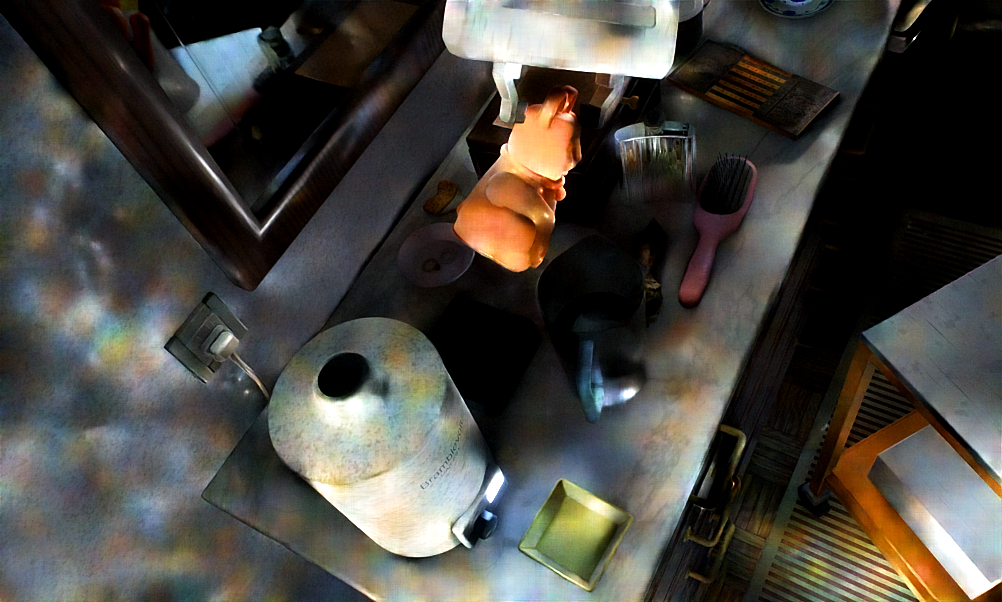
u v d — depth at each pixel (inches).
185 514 35.64
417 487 25.79
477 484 29.41
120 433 30.92
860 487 54.15
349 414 24.51
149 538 34.14
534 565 30.28
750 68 42.22
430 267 39.21
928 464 50.23
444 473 26.55
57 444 28.57
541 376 34.80
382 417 24.70
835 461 54.06
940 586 49.84
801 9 44.23
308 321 38.95
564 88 25.73
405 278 38.26
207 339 32.66
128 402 30.78
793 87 40.79
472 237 25.96
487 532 29.86
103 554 32.14
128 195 27.86
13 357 26.02
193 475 35.29
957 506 48.51
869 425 65.17
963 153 78.60
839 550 60.29
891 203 77.04
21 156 24.17
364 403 24.50
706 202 37.30
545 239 26.71
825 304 72.40
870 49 41.75
